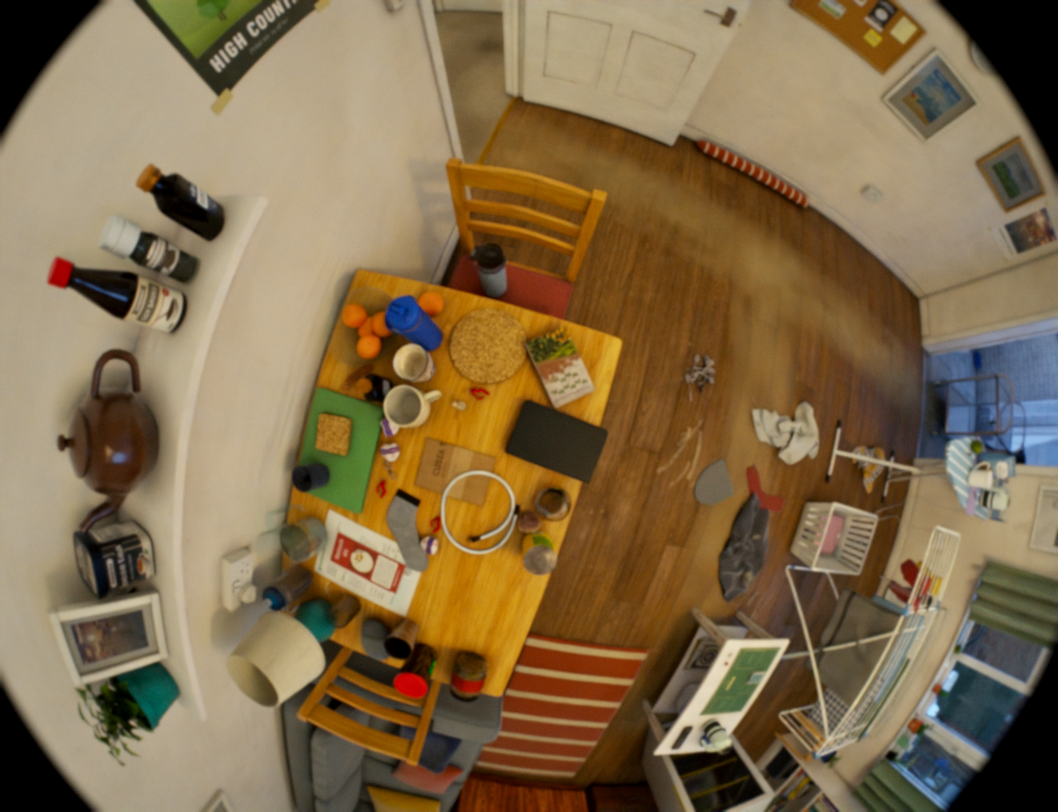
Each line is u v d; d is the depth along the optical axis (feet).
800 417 5.146
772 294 5.268
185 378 0.963
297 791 2.468
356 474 2.663
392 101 2.109
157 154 0.663
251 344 1.868
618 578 5.079
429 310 2.635
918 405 5.223
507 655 2.659
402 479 2.713
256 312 1.820
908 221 3.706
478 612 2.675
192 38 0.403
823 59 2.045
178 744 0.917
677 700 4.519
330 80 1.384
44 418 0.482
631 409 5.176
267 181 1.430
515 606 2.679
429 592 2.679
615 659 4.985
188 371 0.964
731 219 5.318
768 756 4.638
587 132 5.367
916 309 5.326
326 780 2.320
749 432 5.173
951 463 2.208
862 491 5.140
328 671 2.905
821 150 3.853
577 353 2.663
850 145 3.271
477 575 2.688
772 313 5.253
